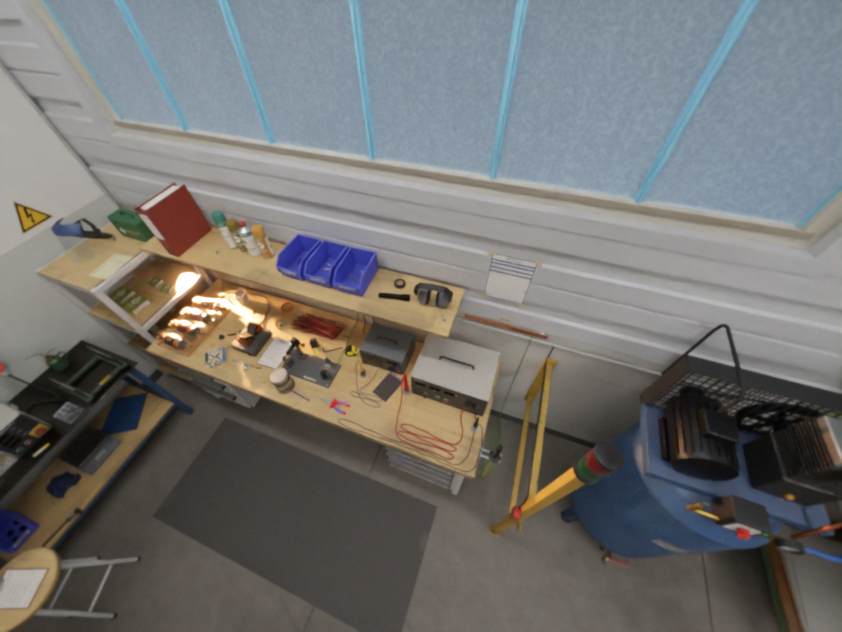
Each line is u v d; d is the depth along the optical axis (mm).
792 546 1120
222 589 2108
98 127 1842
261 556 2207
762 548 2013
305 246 1942
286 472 2530
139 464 2606
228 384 2125
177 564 2197
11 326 2043
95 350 2182
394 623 1980
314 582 2112
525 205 1301
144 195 2193
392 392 2005
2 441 1789
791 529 2005
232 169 1716
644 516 1506
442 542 2225
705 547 1379
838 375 1346
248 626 1995
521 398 2392
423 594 2061
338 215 1713
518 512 1567
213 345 2266
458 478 2032
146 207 1778
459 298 1708
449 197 1375
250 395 2586
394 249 1725
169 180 2004
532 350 1937
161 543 2273
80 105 1795
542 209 1280
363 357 2068
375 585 2094
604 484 1745
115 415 2602
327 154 1495
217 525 2327
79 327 2382
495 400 2557
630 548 1777
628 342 1622
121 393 2723
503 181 1305
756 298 1250
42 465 2388
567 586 2063
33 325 2140
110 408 2634
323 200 1648
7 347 2051
